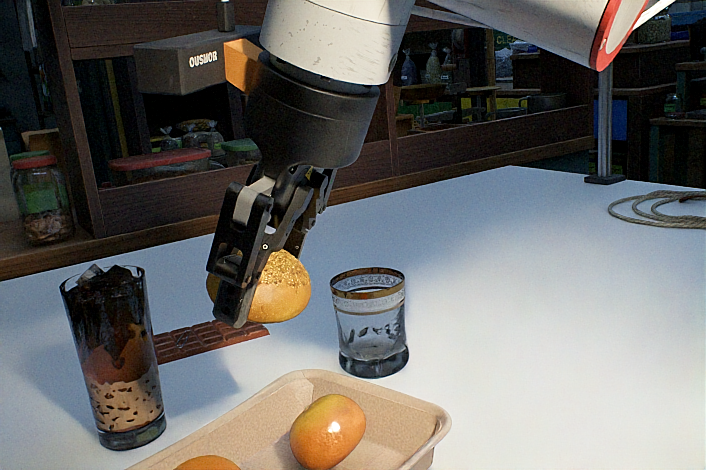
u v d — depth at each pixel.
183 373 0.724
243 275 0.384
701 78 3.046
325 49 0.354
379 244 1.129
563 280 0.886
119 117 3.310
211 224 1.386
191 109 3.432
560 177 1.509
